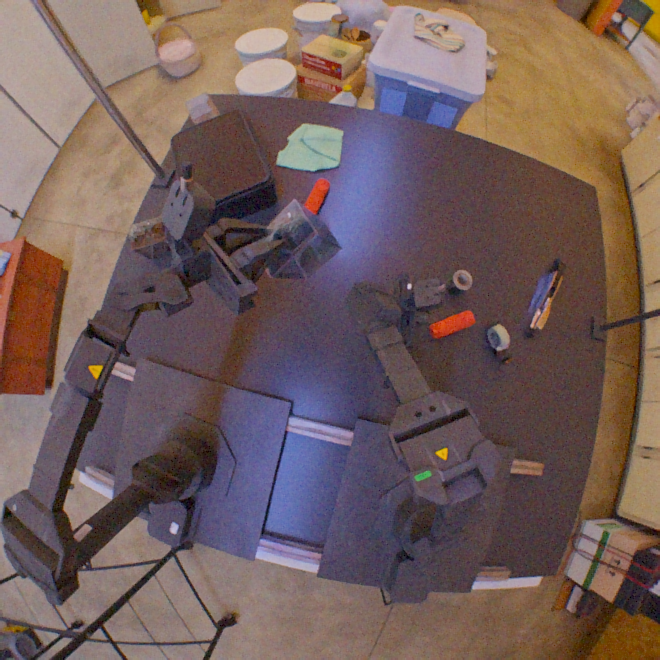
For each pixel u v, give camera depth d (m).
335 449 0.663
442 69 0.876
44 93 1.295
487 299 0.724
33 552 0.180
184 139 0.702
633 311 1.435
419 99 0.978
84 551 0.263
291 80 1.277
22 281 1.120
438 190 0.782
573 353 0.697
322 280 0.734
